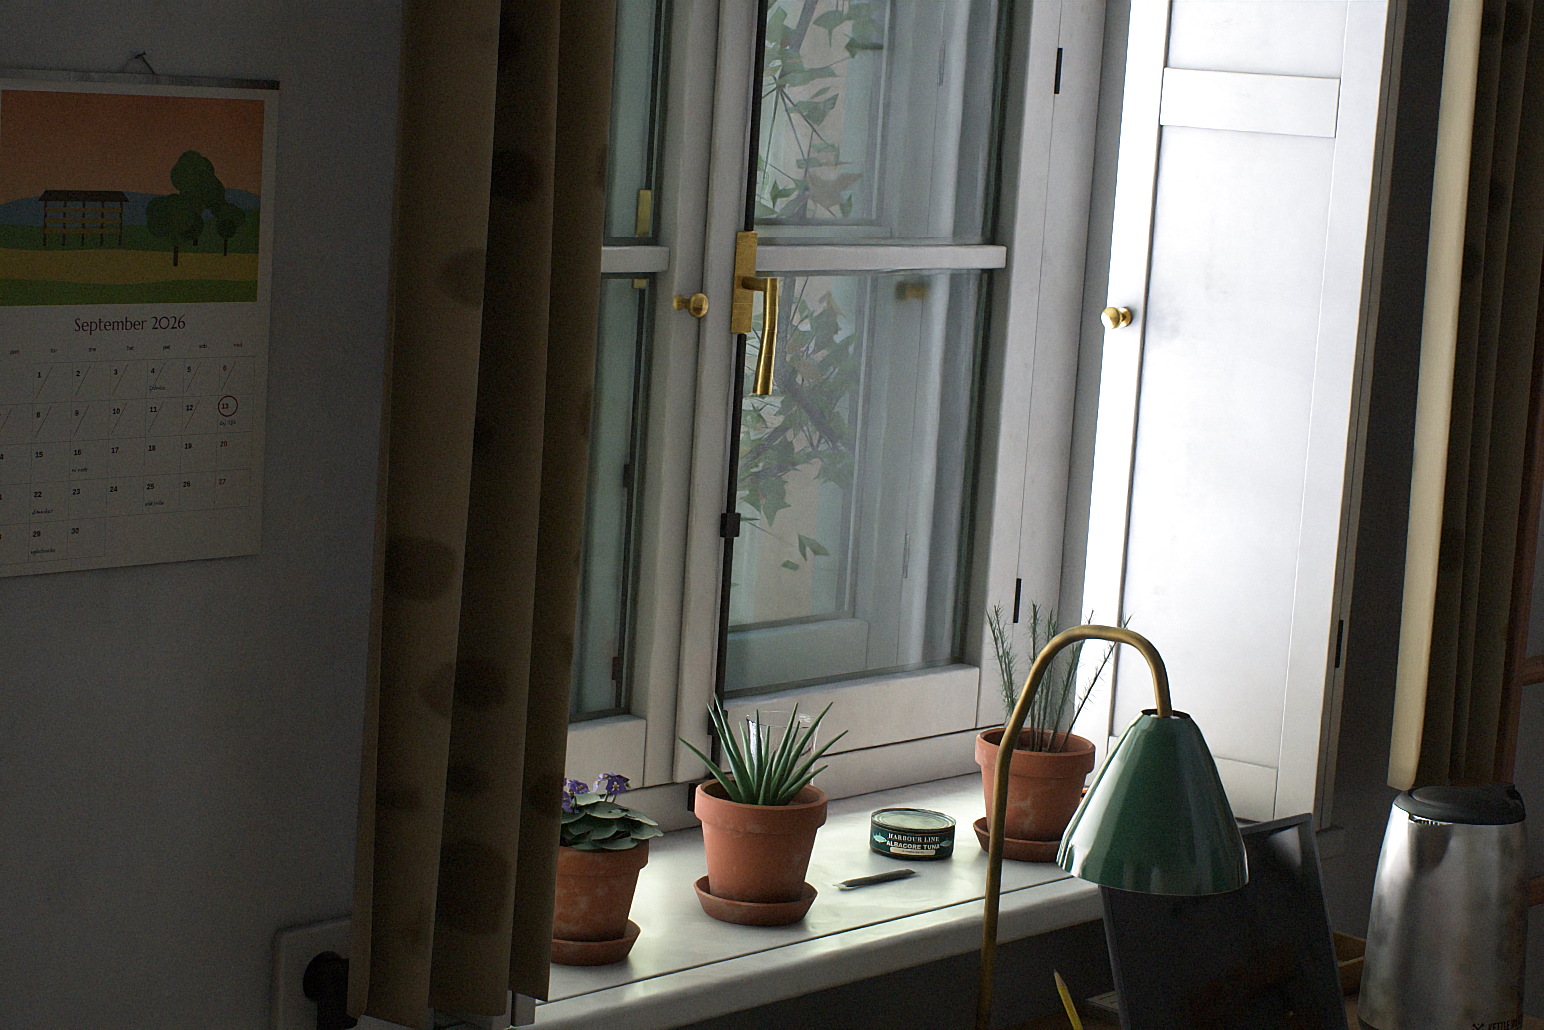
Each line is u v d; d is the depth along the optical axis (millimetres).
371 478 2359
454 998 2333
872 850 3130
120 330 2170
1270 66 3254
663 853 3066
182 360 2211
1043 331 3469
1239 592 3325
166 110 2171
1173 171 3328
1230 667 3339
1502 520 3309
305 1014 2375
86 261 2141
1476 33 3149
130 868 2249
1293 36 3236
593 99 2259
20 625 2151
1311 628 3274
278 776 2336
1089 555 3419
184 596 2248
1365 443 3265
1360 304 3213
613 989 2619
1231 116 3278
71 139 2118
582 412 2289
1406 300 3377
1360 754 3446
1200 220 3315
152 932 2272
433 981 2337
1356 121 3198
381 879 2270
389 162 2326
